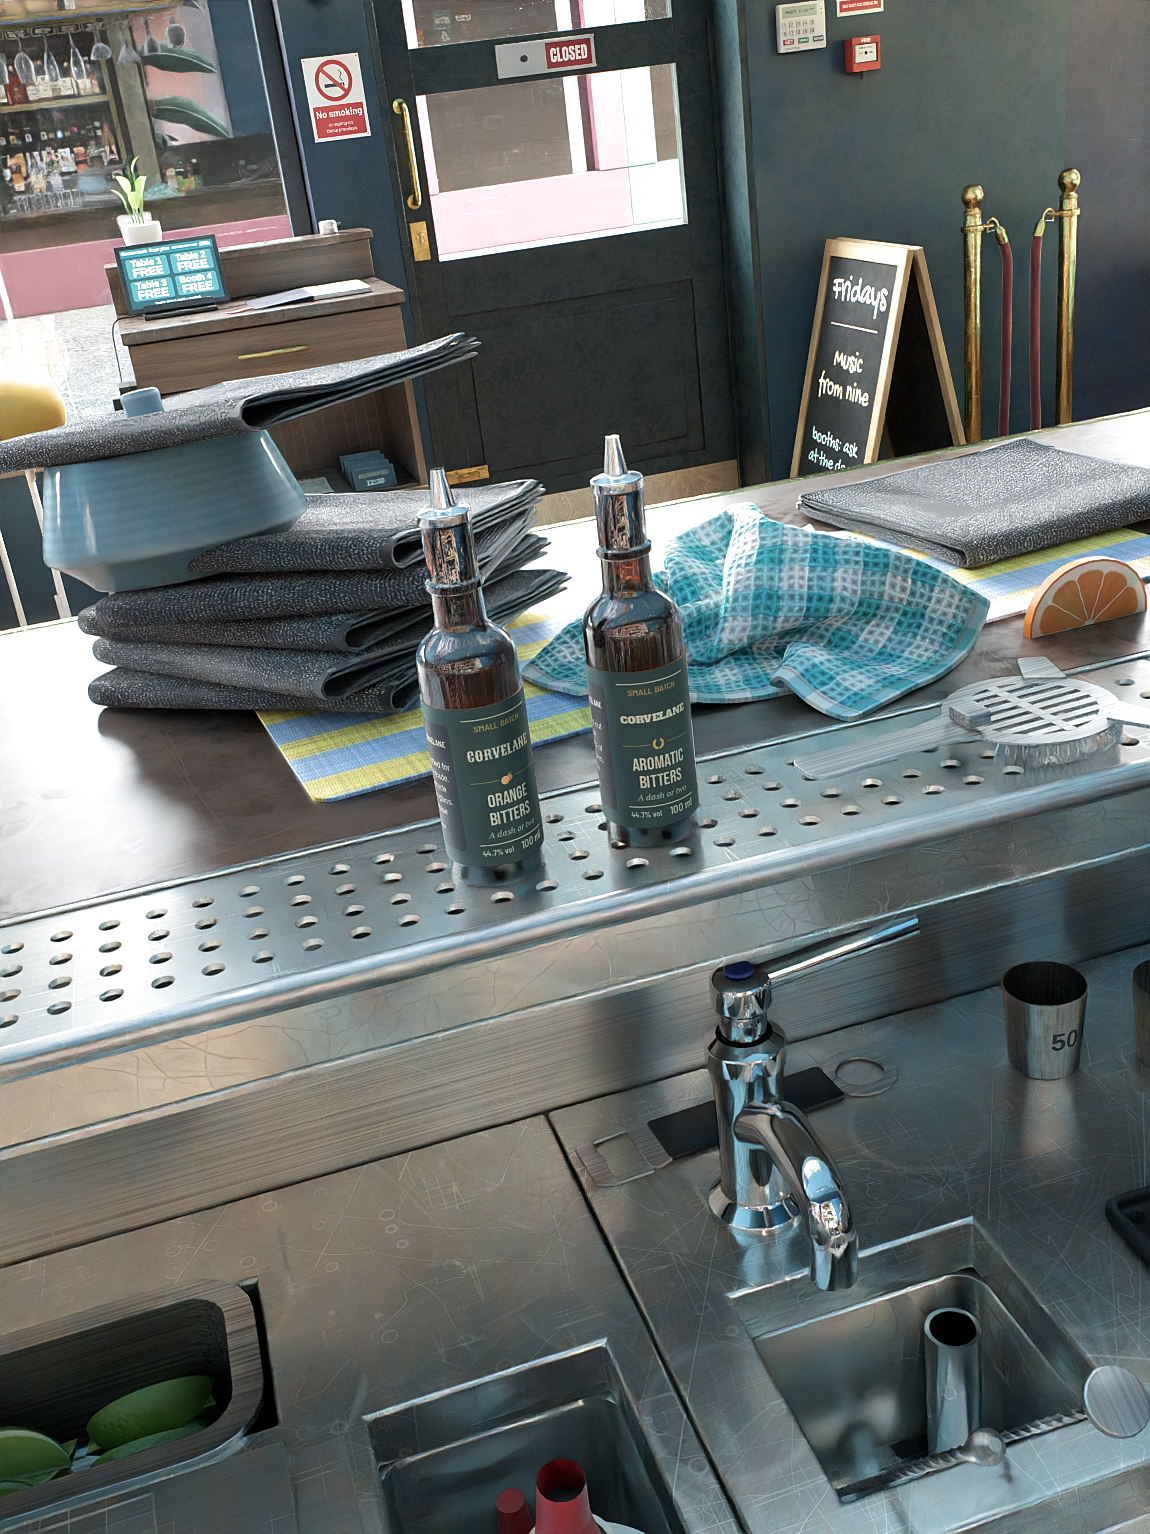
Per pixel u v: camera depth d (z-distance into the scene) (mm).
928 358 4256
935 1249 697
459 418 4596
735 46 4259
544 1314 673
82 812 738
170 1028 554
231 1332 680
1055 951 869
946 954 846
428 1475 654
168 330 3555
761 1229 698
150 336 3549
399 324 3713
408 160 4226
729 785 684
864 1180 728
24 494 4130
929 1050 815
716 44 4379
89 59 3910
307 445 4160
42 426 3615
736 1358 638
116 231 4076
